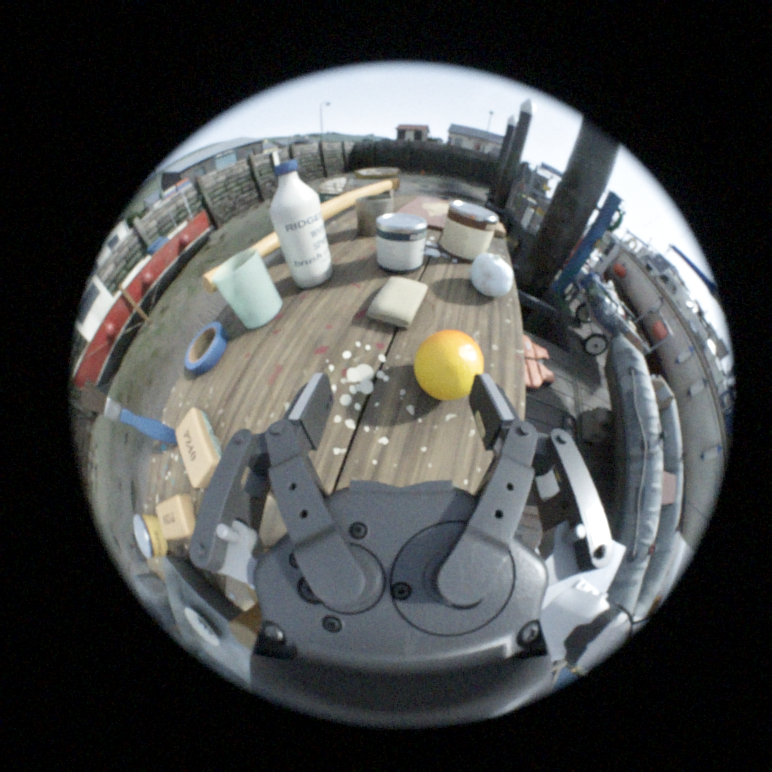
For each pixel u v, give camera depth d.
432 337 0.186
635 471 0.451
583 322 1.526
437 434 0.216
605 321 1.035
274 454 0.057
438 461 0.205
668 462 0.437
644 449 0.439
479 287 0.310
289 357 0.246
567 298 1.734
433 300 0.301
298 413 0.075
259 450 0.063
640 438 0.483
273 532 0.145
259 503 0.059
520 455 0.058
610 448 1.005
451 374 0.171
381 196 0.342
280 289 0.307
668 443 0.487
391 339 0.269
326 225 0.444
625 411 0.627
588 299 1.149
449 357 0.168
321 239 0.237
